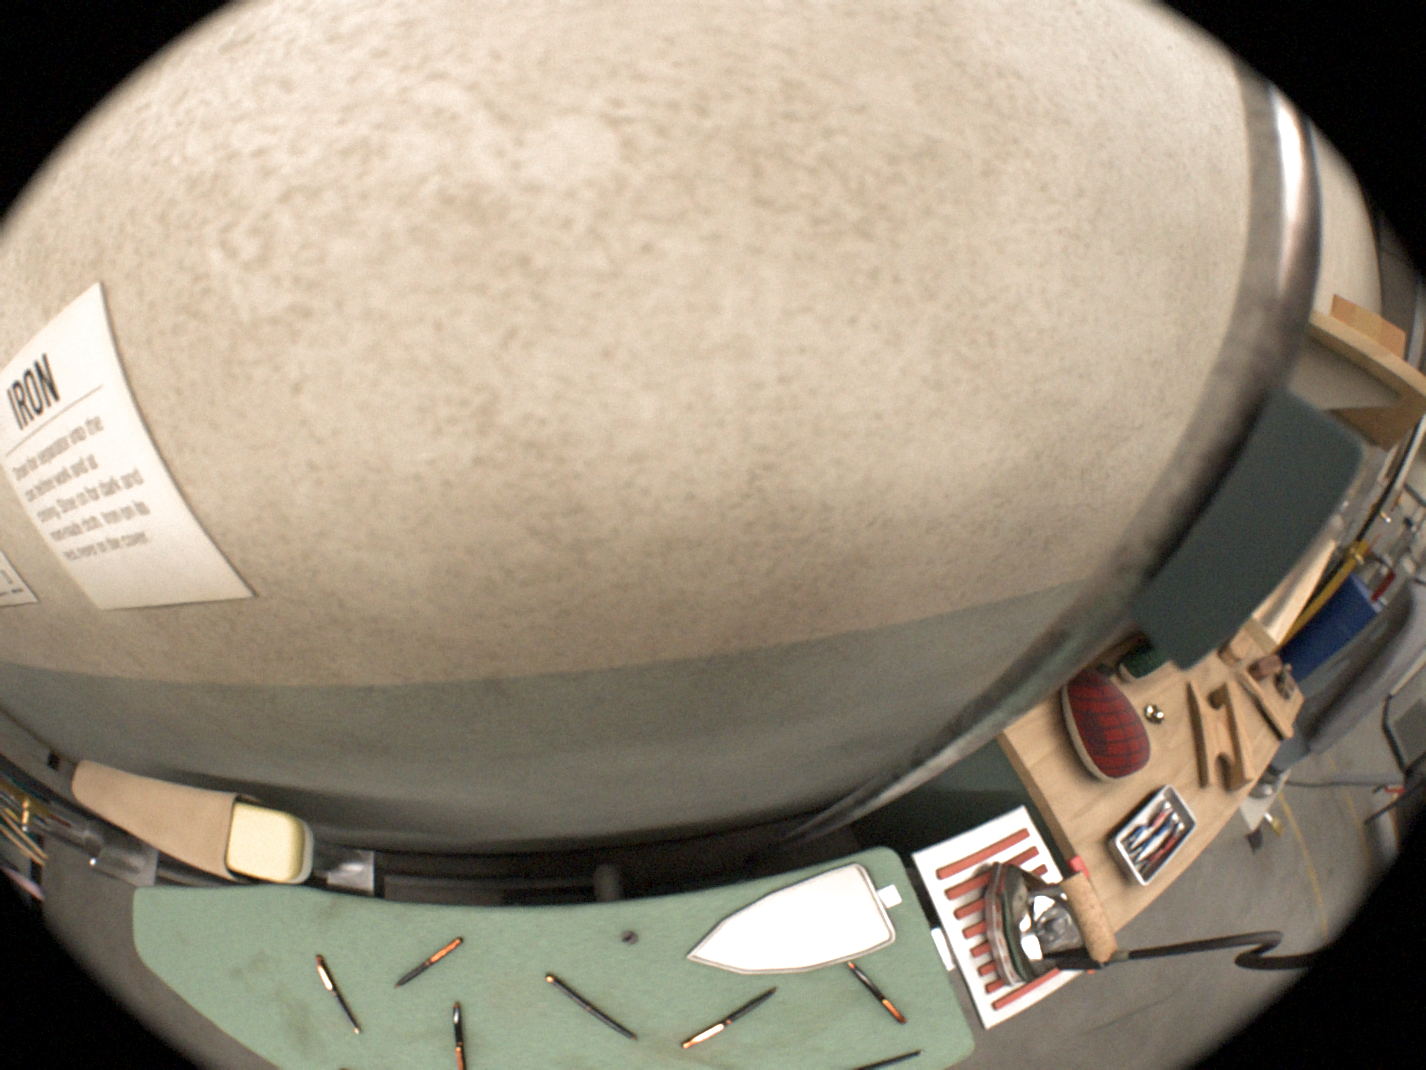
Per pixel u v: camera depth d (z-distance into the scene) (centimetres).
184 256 7.0
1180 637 9.7
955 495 25.2
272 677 25.2
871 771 83.3
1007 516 28.0
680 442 19.2
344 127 6.4
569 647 28.3
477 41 5.2
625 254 13.0
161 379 10.0
